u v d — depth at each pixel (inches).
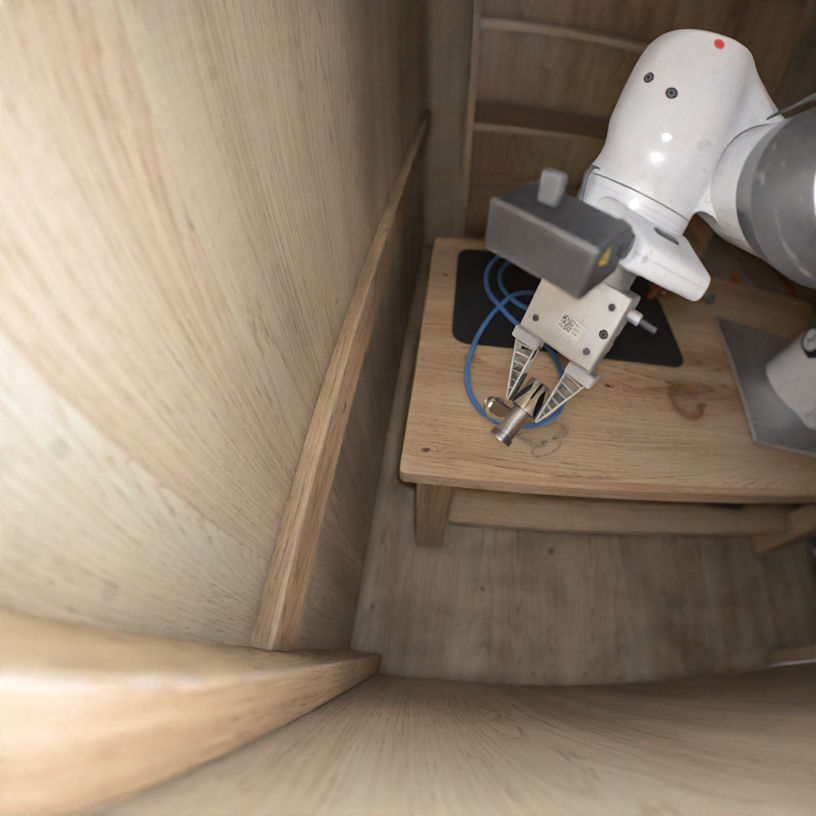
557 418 20.53
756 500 17.67
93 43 3.32
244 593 10.28
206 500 8.30
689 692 15.50
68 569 4.34
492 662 26.94
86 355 4.68
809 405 18.88
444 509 24.58
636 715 10.81
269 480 11.88
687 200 8.53
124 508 5.64
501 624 28.73
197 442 7.86
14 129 2.77
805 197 4.88
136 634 5.45
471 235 55.70
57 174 3.57
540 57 34.27
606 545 32.24
